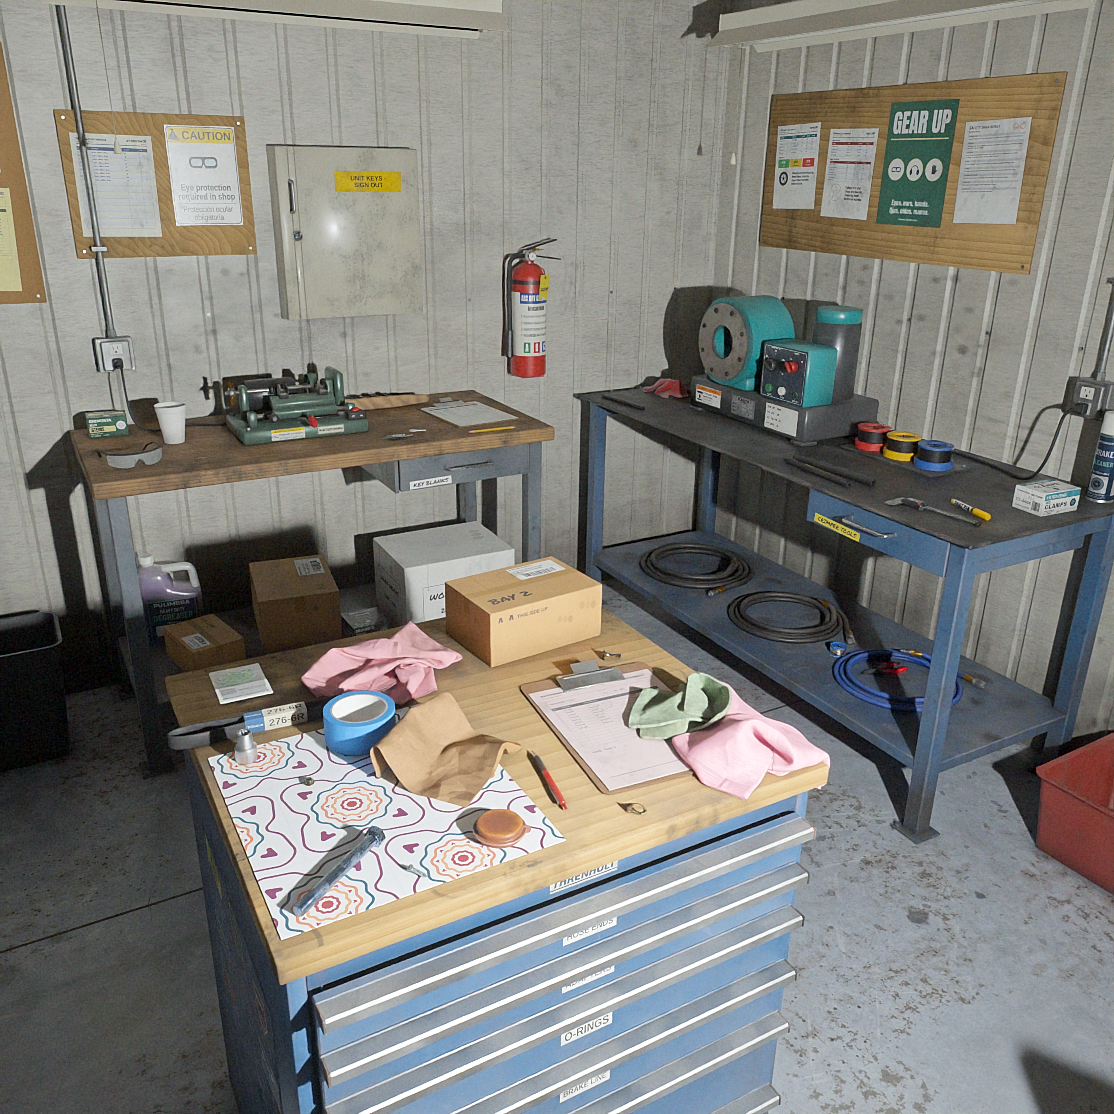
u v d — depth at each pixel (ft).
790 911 4.766
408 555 10.575
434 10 9.234
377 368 11.356
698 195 12.706
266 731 4.786
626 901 4.082
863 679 9.899
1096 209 8.594
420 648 5.438
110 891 7.948
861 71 10.543
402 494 12.046
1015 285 9.382
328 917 3.608
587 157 11.779
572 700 5.066
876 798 9.244
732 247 12.832
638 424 13.461
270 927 3.565
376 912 3.642
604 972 4.282
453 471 9.981
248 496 11.107
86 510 10.329
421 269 11.230
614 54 11.525
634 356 13.032
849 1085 6.358
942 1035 6.735
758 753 4.481
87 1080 6.328
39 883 8.029
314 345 10.916
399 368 11.487
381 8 8.978
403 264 10.770
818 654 10.395
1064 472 9.261
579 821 4.159
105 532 10.150
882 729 9.021
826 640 10.706
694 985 4.634
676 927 4.301
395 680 5.197
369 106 10.383
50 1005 6.881
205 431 9.936
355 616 10.662
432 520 12.353
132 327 9.963
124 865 8.241
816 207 11.366
